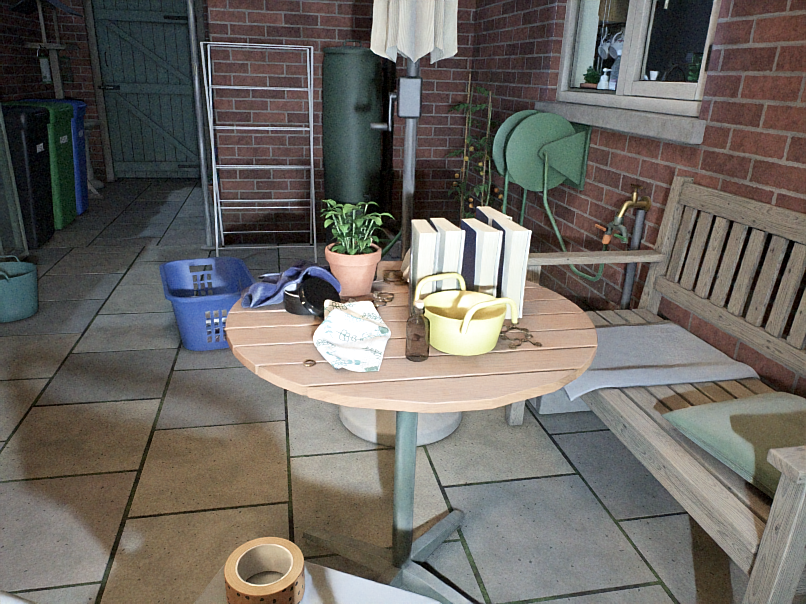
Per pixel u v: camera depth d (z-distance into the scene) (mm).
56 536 1611
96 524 1658
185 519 1688
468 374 984
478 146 3562
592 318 2020
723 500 1159
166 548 1584
